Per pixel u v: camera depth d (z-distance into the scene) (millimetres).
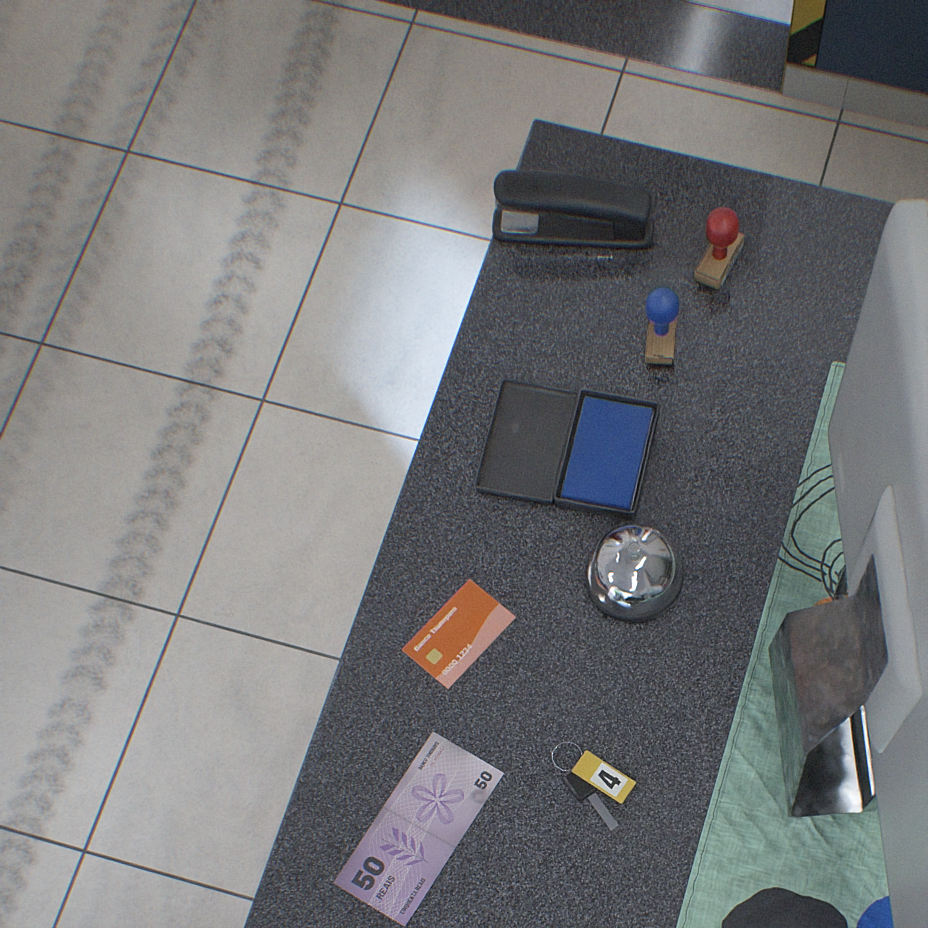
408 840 1032
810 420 1124
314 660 2044
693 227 1173
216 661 2045
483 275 1162
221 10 2359
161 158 2280
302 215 2249
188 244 2236
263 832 1975
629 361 1140
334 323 2196
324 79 2320
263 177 2269
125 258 2230
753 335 1145
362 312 2201
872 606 812
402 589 1087
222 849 1969
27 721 2021
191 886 1955
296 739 2012
